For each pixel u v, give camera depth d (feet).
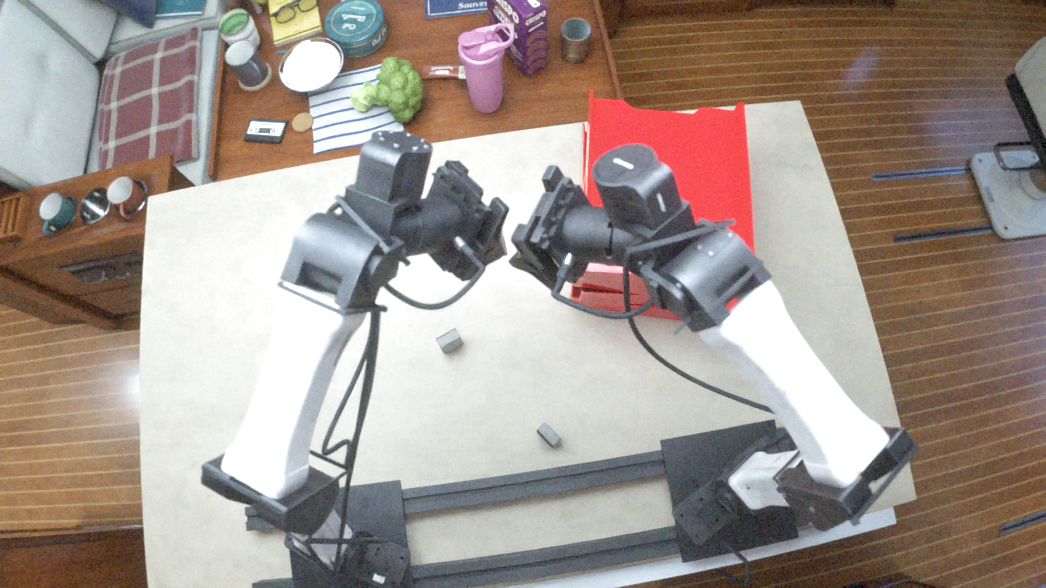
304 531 1.762
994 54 7.508
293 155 4.408
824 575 5.668
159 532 3.087
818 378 1.546
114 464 6.076
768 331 1.551
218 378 3.335
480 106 4.359
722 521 2.906
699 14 7.625
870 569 5.663
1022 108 5.373
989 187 6.749
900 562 5.667
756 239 3.522
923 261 6.601
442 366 3.339
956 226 6.726
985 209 6.790
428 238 1.893
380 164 1.613
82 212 4.569
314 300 1.549
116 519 5.904
